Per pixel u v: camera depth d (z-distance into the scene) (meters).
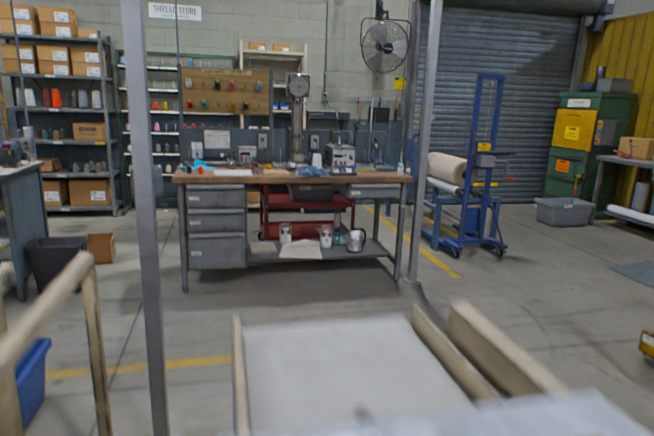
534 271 4.141
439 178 4.996
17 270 3.117
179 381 2.368
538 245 4.925
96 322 1.545
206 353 2.634
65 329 2.840
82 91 5.095
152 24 5.380
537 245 4.924
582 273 4.136
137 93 1.504
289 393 0.842
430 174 5.196
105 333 2.811
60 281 1.284
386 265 4.155
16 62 4.896
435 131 6.459
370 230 5.260
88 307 1.526
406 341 1.040
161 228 5.038
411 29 5.713
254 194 5.820
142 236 1.630
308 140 3.972
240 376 0.805
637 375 2.573
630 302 3.549
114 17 5.277
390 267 4.109
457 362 0.904
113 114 5.524
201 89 3.669
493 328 1.012
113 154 5.664
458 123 6.497
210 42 5.568
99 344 1.568
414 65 6.102
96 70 5.100
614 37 6.210
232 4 5.510
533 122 6.758
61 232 4.767
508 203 6.966
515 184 6.940
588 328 3.103
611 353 2.795
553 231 5.505
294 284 3.656
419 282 3.773
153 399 1.808
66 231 4.807
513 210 6.537
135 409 2.147
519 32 6.372
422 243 4.845
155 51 5.463
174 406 2.177
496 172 6.822
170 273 3.786
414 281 3.787
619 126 5.879
